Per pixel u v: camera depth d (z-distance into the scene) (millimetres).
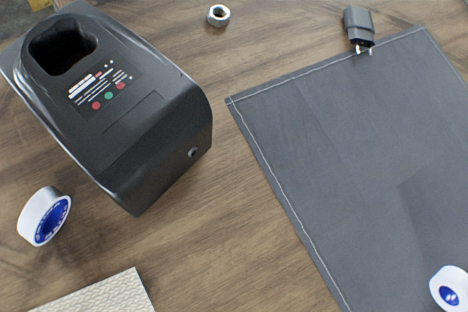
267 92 370
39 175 305
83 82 264
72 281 279
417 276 326
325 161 353
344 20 417
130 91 267
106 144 250
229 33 390
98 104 259
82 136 249
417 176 364
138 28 375
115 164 248
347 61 403
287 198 333
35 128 319
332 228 329
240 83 369
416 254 334
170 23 383
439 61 434
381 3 454
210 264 303
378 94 394
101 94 263
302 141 356
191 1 399
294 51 396
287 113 365
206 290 295
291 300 302
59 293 274
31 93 258
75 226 295
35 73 260
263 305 297
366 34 402
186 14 391
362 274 319
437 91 414
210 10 382
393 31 438
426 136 386
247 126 353
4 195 293
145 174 264
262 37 395
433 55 436
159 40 373
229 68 374
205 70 368
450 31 464
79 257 287
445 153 382
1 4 1336
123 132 256
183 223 312
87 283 281
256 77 375
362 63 406
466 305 277
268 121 358
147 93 269
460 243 346
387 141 374
